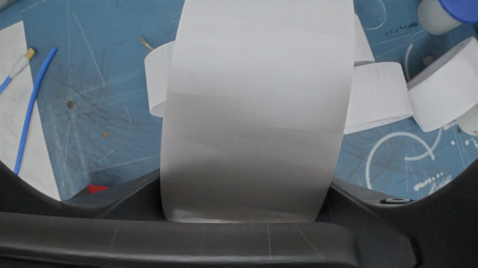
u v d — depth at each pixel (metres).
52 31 0.413
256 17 0.100
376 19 0.427
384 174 0.404
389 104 0.305
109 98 0.405
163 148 0.103
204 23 0.099
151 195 0.114
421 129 0.412
